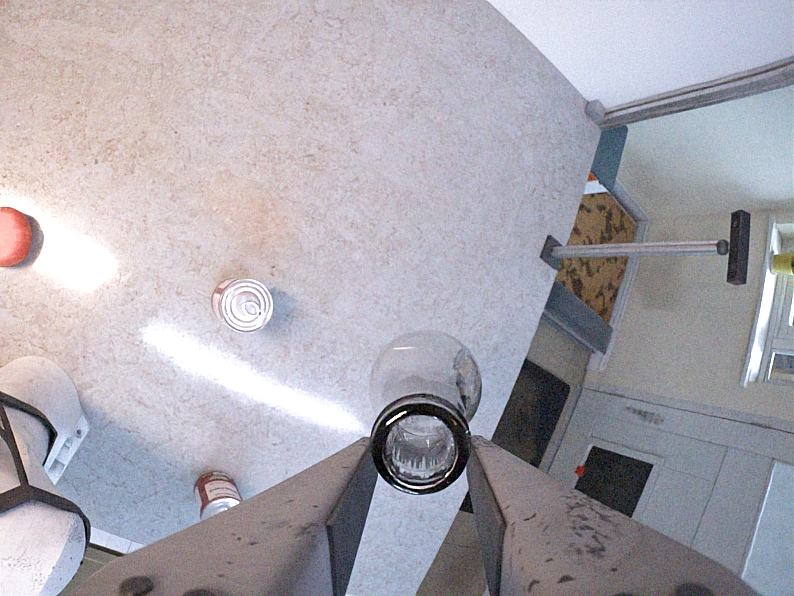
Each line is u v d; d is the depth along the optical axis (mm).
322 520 77
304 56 736
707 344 1875
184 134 650
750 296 1770
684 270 2164
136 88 606
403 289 845
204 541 62
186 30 635
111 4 570
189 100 650
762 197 1790
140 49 602
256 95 701
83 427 578
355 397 806
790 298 1715
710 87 810
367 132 800
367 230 807
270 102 713
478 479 109
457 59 890
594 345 2229
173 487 654
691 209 2211
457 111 892
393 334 838
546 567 54
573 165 1064
